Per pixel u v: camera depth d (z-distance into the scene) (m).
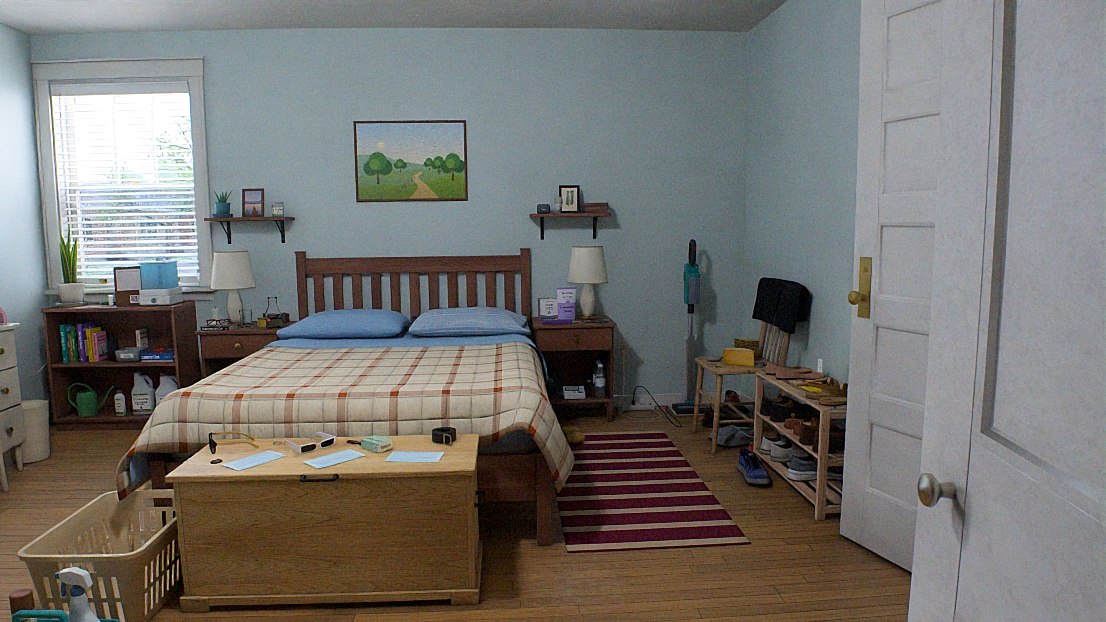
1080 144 0.453
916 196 2.253
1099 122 0.433
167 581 2.337
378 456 2.270
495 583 2.350
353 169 4.354
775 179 4.035
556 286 4.538
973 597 0.575
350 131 4.324
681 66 4.419
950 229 0.629
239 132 4.275
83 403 4.147
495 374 2.911
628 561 2.499
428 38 4.287
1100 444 0.432
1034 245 0.510
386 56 4.283
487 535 2.724
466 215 4.440
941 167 0.646
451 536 2.193
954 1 0.612
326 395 2.555
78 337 4.106
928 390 0.675
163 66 4.172
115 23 3.974
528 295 4.477
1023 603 0.499
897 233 2.347
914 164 2.264
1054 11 0.478
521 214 4.464
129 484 2.422
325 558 2.172
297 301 4.430
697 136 4.482
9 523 2.788
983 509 0.563
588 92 4.399
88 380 4.376
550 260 4.514
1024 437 0.522
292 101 4.275
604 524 2.807
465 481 2.173
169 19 3.946
